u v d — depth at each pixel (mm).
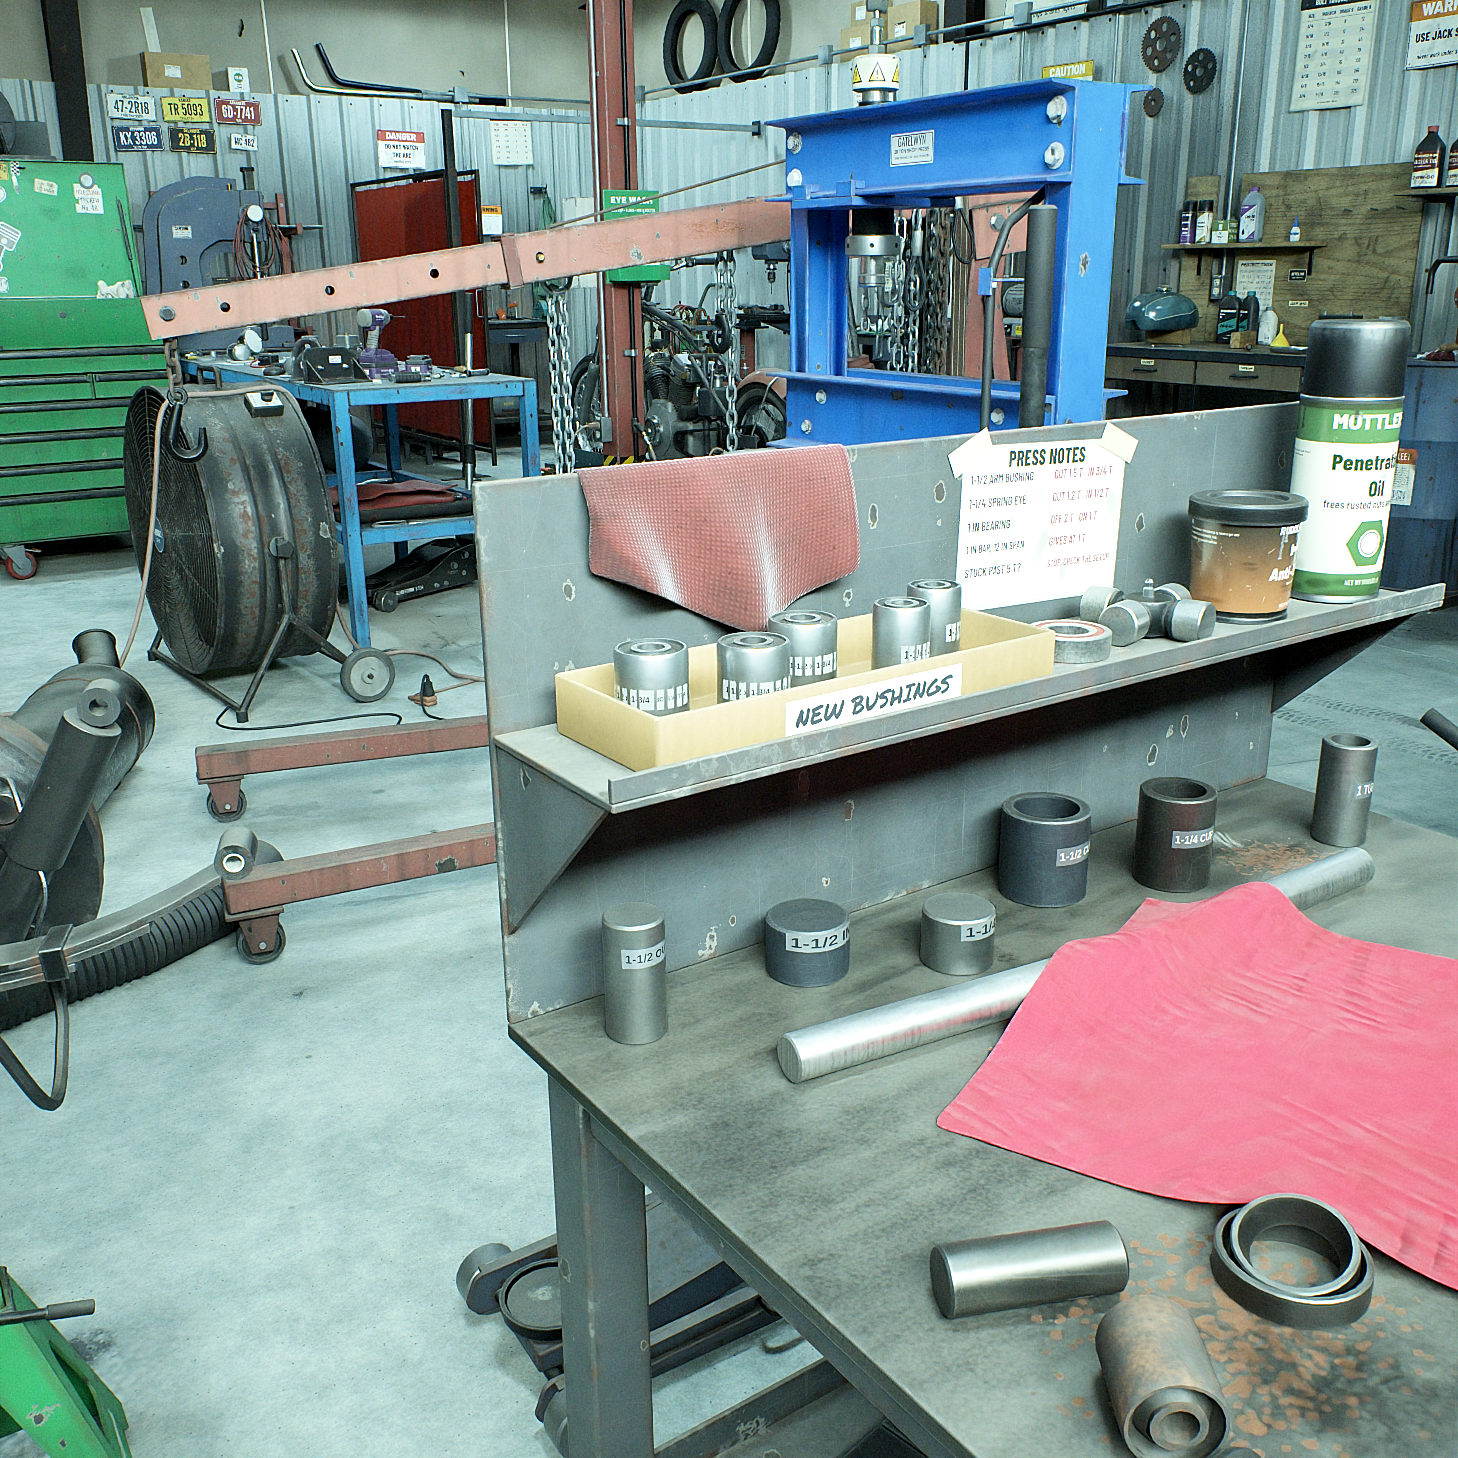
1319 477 979
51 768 1248
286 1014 2524
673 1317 1696
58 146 9183
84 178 6352
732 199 9812
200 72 9543
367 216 9593
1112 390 2288
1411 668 4592
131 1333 1769
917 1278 587
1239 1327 558
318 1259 1898
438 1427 1620
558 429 3128
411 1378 1692
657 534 755
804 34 9104
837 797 885
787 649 716
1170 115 6743
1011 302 7288
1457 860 991
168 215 6585
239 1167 2094
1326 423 967
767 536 795
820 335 2789
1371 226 5949
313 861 2709
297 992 2601
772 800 855
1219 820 1066
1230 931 853
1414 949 863
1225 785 1123
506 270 2895
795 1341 1744
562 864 697
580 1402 845
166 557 4752
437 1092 2280
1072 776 1012
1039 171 2147
